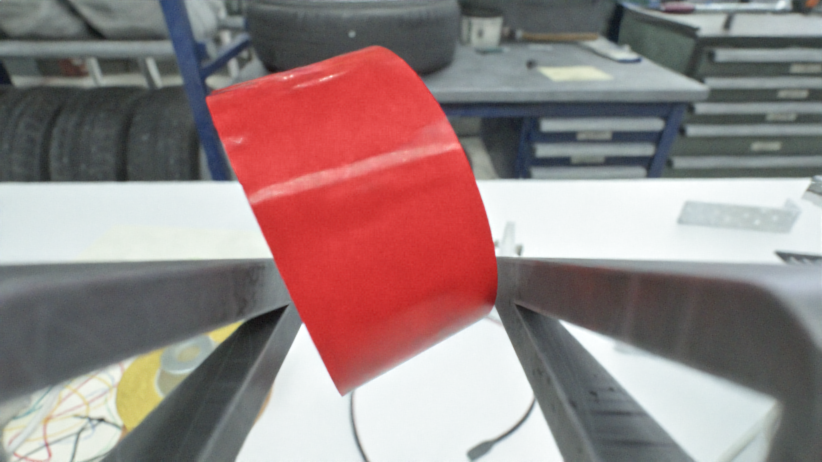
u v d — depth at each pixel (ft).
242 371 0.237
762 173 4.623
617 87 3.328
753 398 1.312
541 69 3.761
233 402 0.219
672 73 3.708
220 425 0.207
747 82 3.935
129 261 0.197
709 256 1.909
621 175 3.747
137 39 3.377
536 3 4.815
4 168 3.706
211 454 0.199
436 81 3.416
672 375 1.380
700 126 4.230
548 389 0.239
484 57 4.144
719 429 1.227
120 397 1.146
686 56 3.979
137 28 3.236
